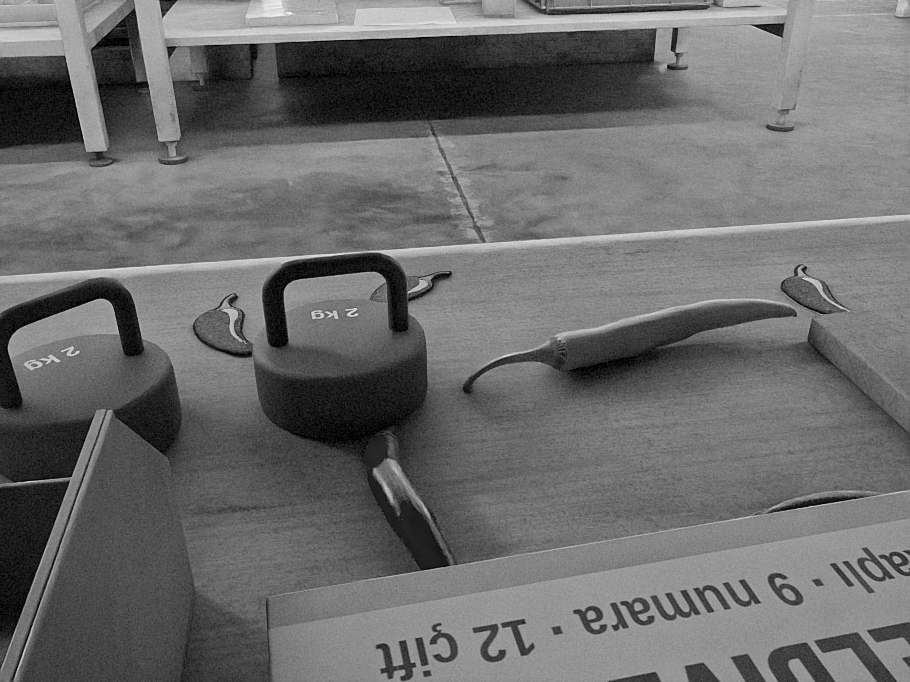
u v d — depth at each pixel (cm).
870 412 46.2
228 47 241.6
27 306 40.1
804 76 242.6
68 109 219.1
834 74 244.4
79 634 20.7
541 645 21.6
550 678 20.7
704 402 47.2
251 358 51.7
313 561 36.9
